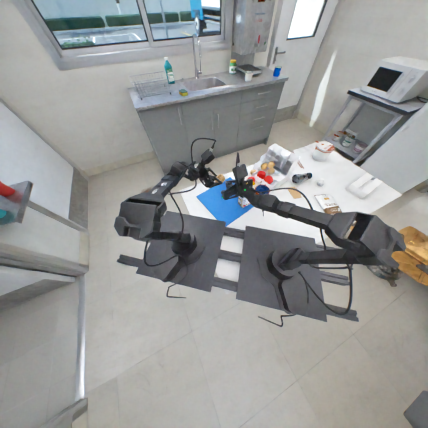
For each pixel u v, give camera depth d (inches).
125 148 82.03
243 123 78.95
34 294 49.21
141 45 57.70
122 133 75.86
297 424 35.55
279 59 81.30
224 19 61.01
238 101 68.54
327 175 42.22
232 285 25.57
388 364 41.01
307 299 22.88
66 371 41.10
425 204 70.96
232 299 50.16
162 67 63.49
